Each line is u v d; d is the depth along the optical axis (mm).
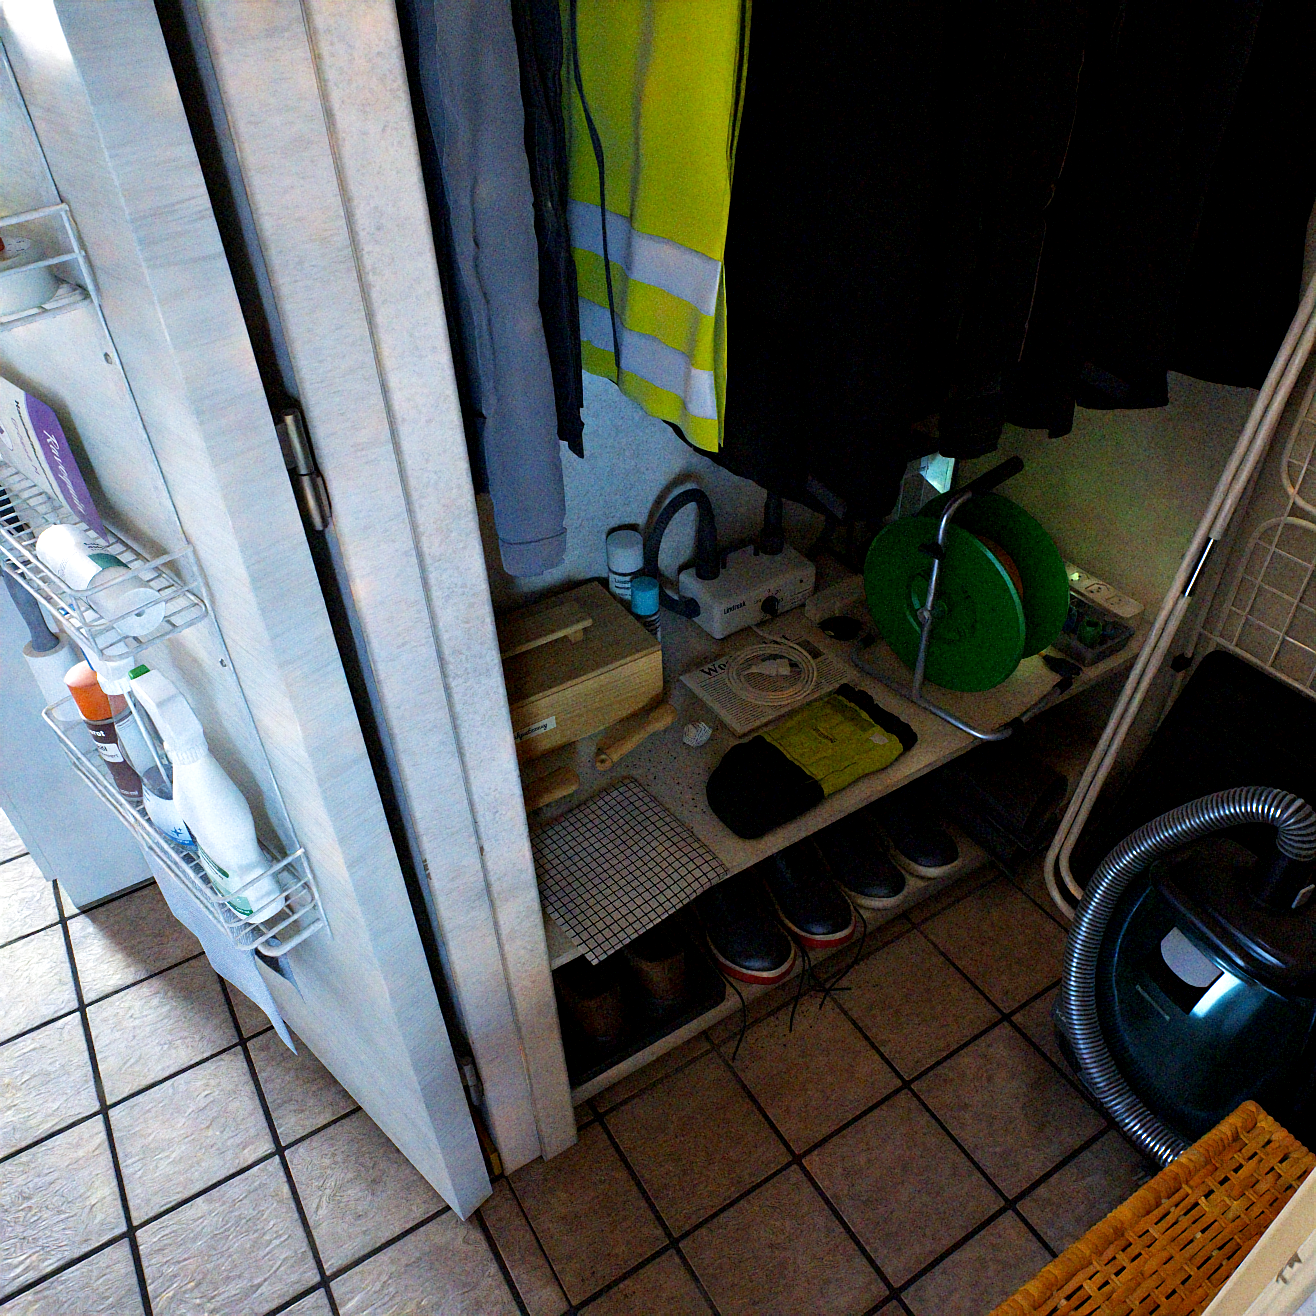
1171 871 1271
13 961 1778
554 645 1567
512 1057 1320
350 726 889
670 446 1658
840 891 1669
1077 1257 817
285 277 688
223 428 694
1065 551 1863
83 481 869
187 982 1735
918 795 1883
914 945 1749
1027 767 1678
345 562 823
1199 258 1351
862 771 1477
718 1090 1562
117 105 572
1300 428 1428
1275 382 1333
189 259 633
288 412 728
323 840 962
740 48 850
